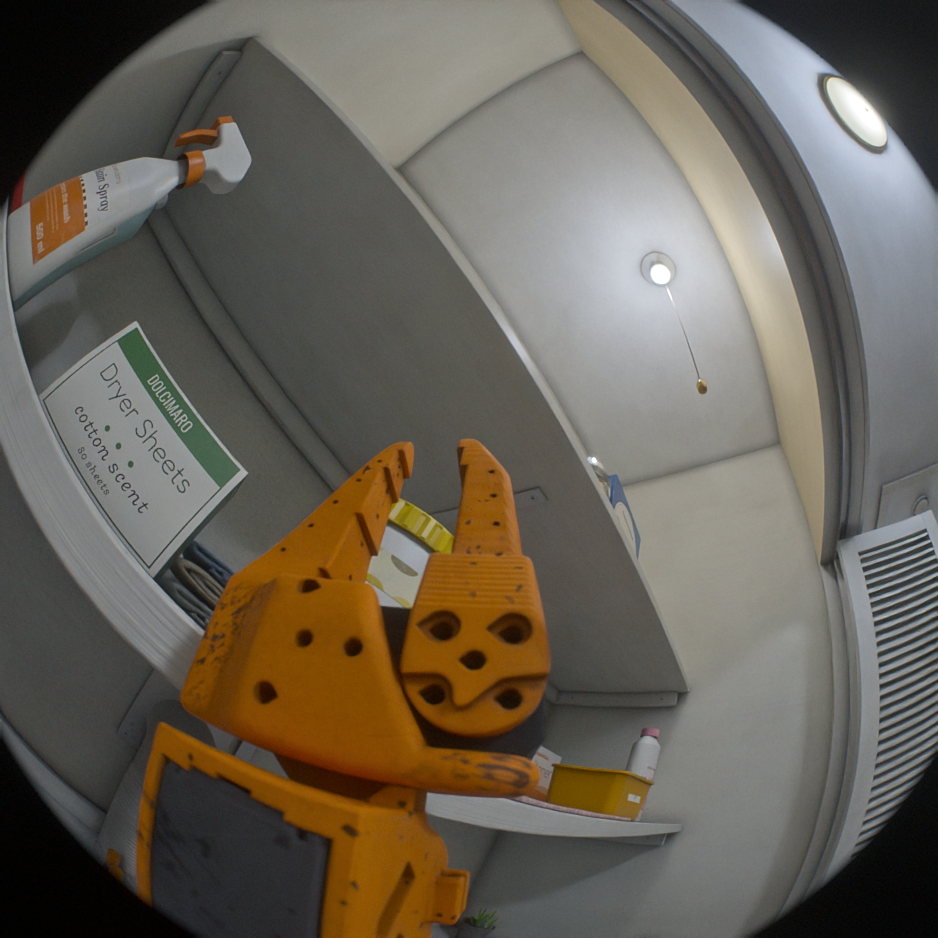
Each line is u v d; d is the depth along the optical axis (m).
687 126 0.401
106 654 0.262
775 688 0.568
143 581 0.068
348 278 0.393
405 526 0.199
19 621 0.149
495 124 0.821
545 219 1.006
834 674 0.453
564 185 0.905
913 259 0.353
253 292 0.455
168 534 0.182
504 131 0.832
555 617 0.686
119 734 0.220
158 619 0.068
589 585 0.585
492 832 0.634
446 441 0.503
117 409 0.168
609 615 0.620
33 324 0.206
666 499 1.336
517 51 0.492
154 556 0.170
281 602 0.054
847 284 0.331
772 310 0.611
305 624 0.050
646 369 1.206
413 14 0.249
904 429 0.734
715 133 0.312
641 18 0.171
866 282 0.577
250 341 0.523
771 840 0.253
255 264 0.420
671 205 0.814
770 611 0.734
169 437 0.197
